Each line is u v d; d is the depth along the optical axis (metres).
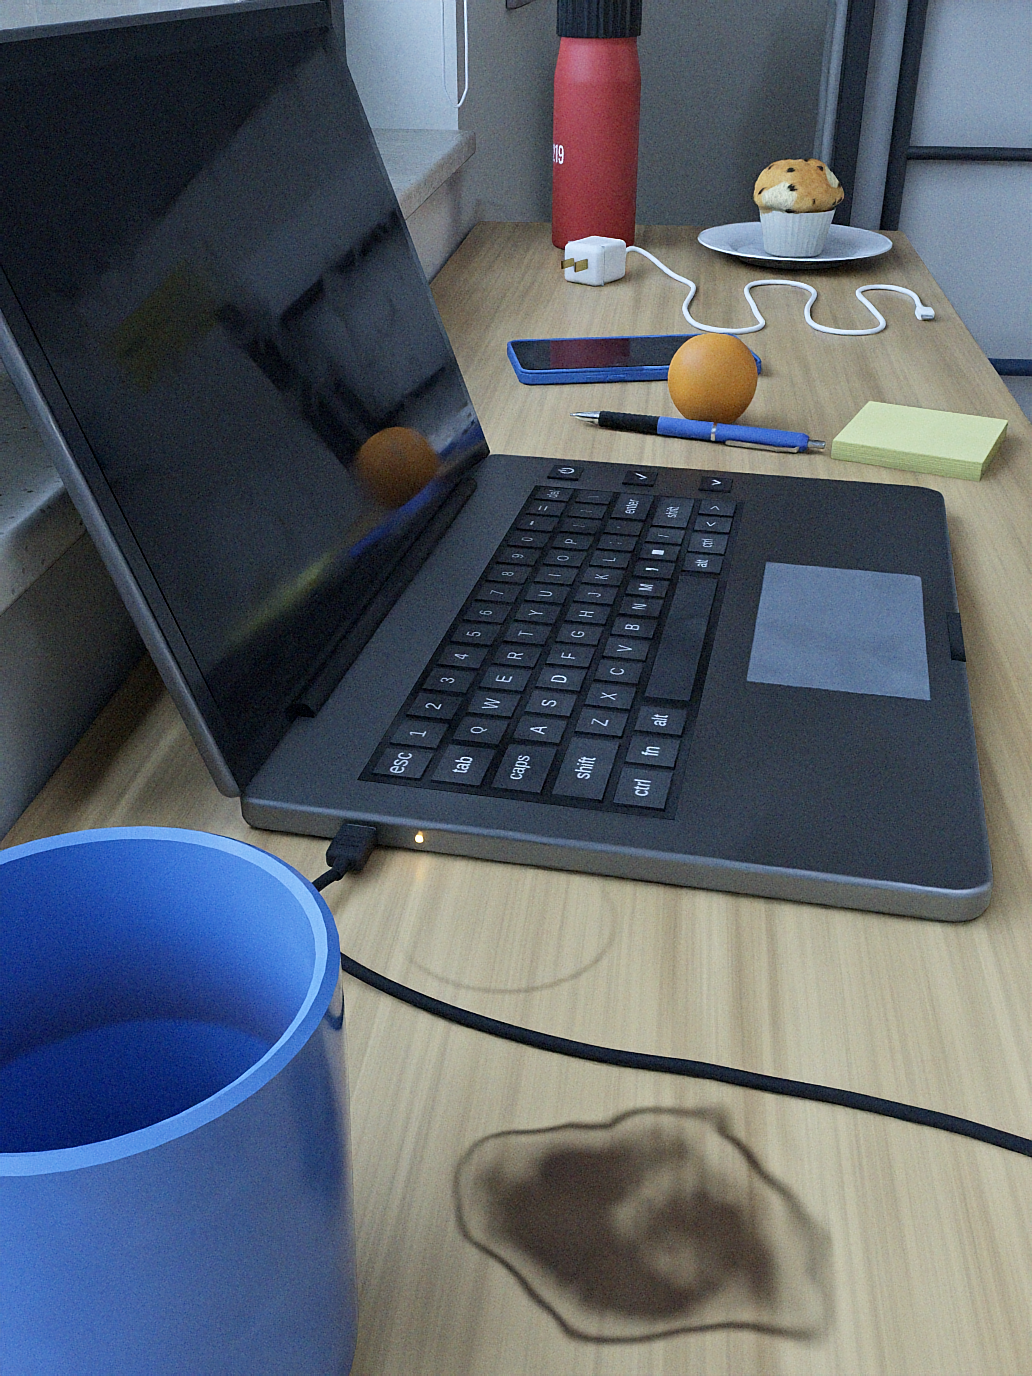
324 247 0.548
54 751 0.461
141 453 0.400
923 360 0.878
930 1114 0.314
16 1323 0.199
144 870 0.255
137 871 0.255
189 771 0.448
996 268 1.749
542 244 1.201
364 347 0.564
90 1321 0.200
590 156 1.125
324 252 0.547
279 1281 0.218
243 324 0.472
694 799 0.412
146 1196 0.191
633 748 0.436
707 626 0.513
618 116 1.113
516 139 1.592
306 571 0.479
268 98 0.527
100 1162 0.185
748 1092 0.325
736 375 0.727
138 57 0.444
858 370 0.858
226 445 0.445
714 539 0.585
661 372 0.834
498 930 0.377
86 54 0.416
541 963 0.365
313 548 0.487
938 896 0.374
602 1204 0.296
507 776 0.421
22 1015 0.260
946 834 0.396
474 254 1.163
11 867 0.246
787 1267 0.282
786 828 0.399
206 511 0.426
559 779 0.420
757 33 2.019
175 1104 0.282
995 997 0.354
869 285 1.049
